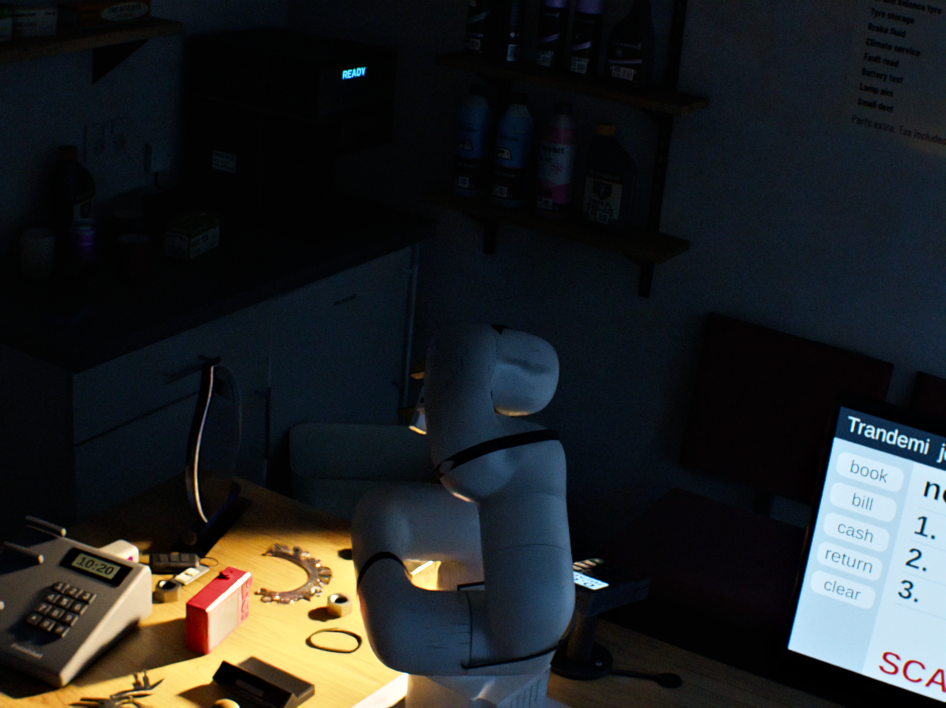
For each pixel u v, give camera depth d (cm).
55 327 271.9
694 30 316.2
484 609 131.2
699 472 345.0
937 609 144.5
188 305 289.6
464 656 130.0
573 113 337.5
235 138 337.5
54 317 271.0
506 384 134.4
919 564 144.4
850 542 148.0
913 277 304.7
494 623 126.7
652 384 345.5
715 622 352.0
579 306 350.4
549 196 331.7
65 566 171.0
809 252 316.1
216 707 146.7
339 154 334.1
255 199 339.1
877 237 306.8
